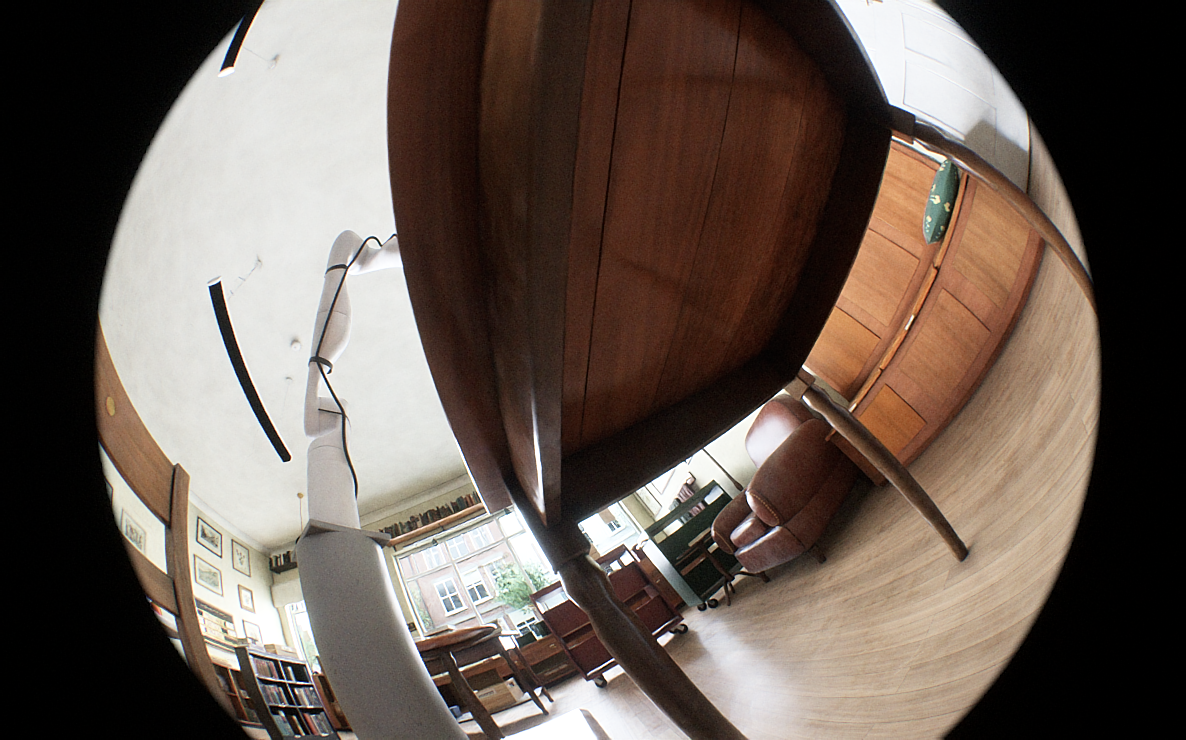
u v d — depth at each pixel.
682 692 0.182
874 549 0.688
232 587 1.358
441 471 4.438
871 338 1.260
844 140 0.312
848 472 1.280
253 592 1.790
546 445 0.204
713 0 0.105
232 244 1.135
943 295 0.618
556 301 0.137
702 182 0.241
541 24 0.054
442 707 0.184
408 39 0.069
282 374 2.106
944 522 0.291
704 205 0.261
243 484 2.123
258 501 2.394
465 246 0.173
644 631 0.239
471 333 0.216
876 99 0.179
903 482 0.383
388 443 3.508
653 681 0.194
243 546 2.157
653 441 0.437
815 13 0.080
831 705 0.219
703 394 0.521
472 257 0.181
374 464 3.542
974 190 0.323
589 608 0.259
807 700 0.292
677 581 2.175
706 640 1.279
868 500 1.131
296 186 1.347
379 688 0.149
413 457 3.919
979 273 0.438
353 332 2.468
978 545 0.197
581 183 0.188
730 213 0.288
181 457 1.162
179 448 1.126
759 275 0.404
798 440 1.443
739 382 0.555
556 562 0.285
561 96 0.078
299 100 0.864
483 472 0.326
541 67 0.067
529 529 0.312
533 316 0.135
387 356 2.865
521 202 0.104
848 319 1.356
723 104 0.190
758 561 1.436
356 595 0.234
